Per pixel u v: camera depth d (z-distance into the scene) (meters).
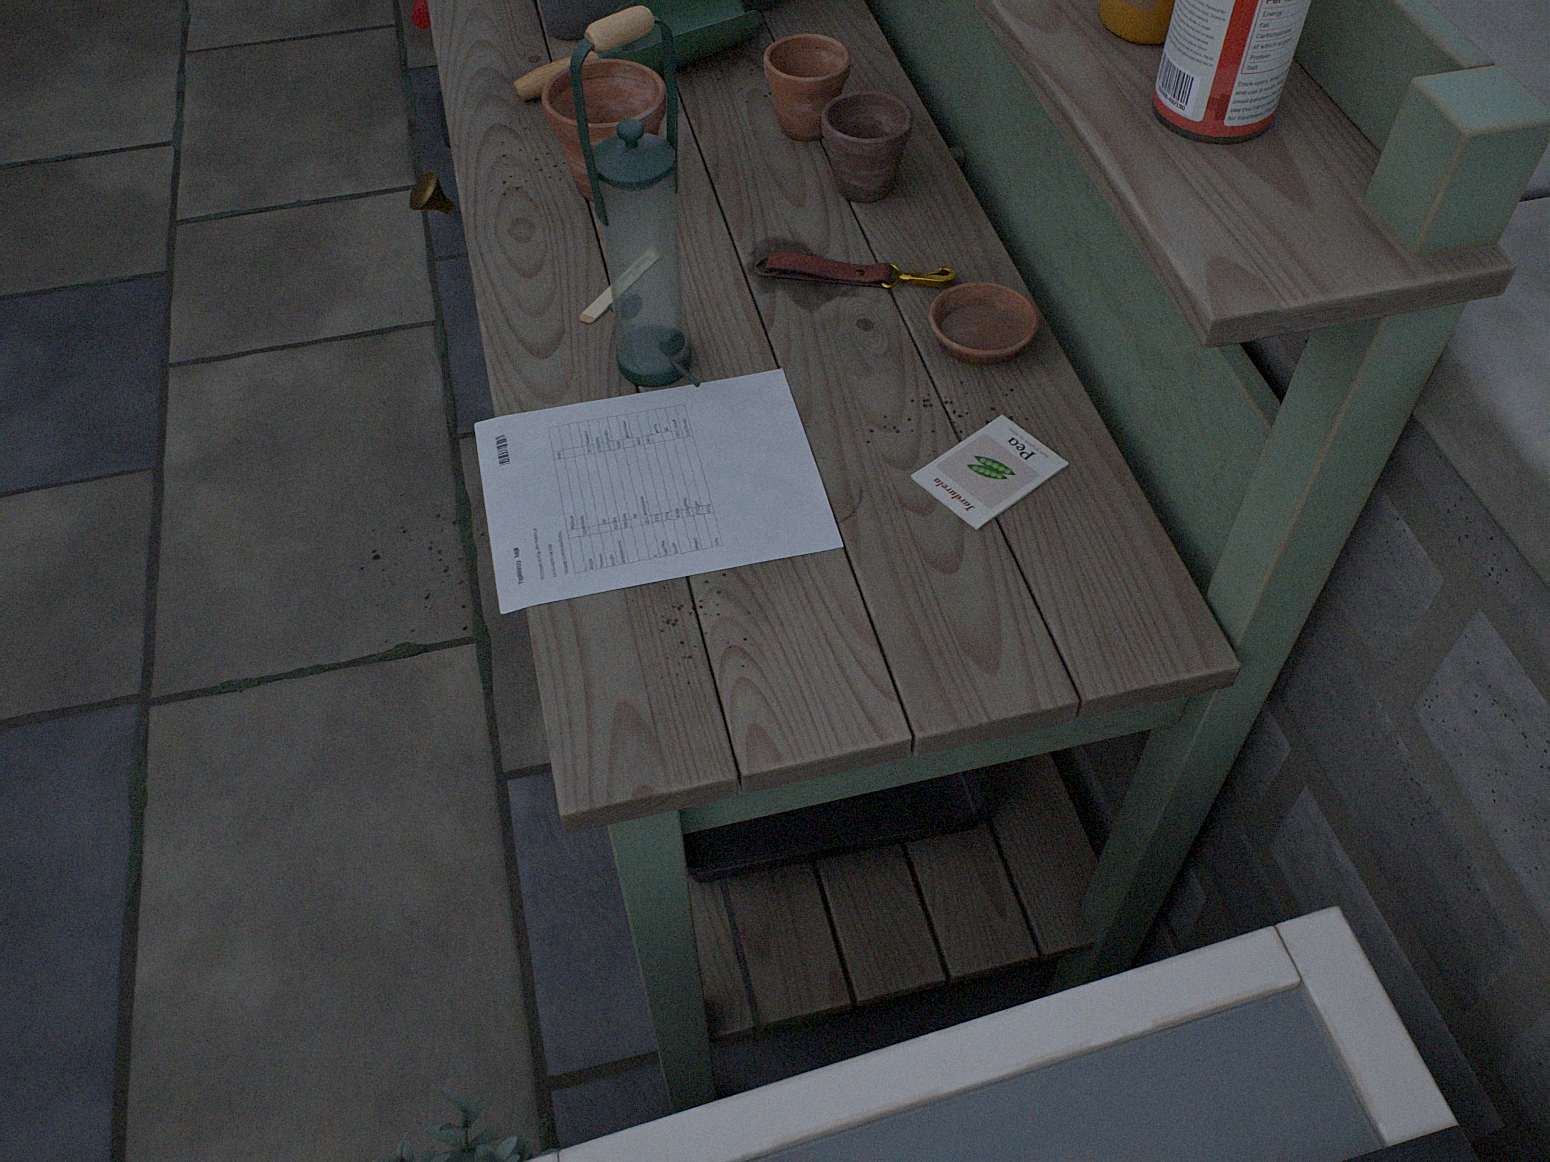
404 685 2.030
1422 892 0.978
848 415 1.170
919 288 1.277
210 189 2.826
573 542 1.079
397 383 2.449
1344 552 0.989
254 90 3.064
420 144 2.924
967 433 1.155
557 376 1.203
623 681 0.995
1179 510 1.126
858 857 1.538
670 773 0.945
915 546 1.075
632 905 1.103
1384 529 0.937
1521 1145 0.923
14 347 2.517
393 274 2.646
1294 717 1.108
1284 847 1.173
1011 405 1.176
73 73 3.115
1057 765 1.724
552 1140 1.612
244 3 3.312
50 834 1.876
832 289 1.277
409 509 2.255
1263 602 0.976
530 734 1.973
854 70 1.518
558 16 1.528
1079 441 1.148
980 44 1.363
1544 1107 0.889
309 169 2.869
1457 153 0.681
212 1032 1.698
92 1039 1.693
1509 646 0.836
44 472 2.313
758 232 1.333
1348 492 0.892
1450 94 0.692
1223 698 1.077
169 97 3.049
